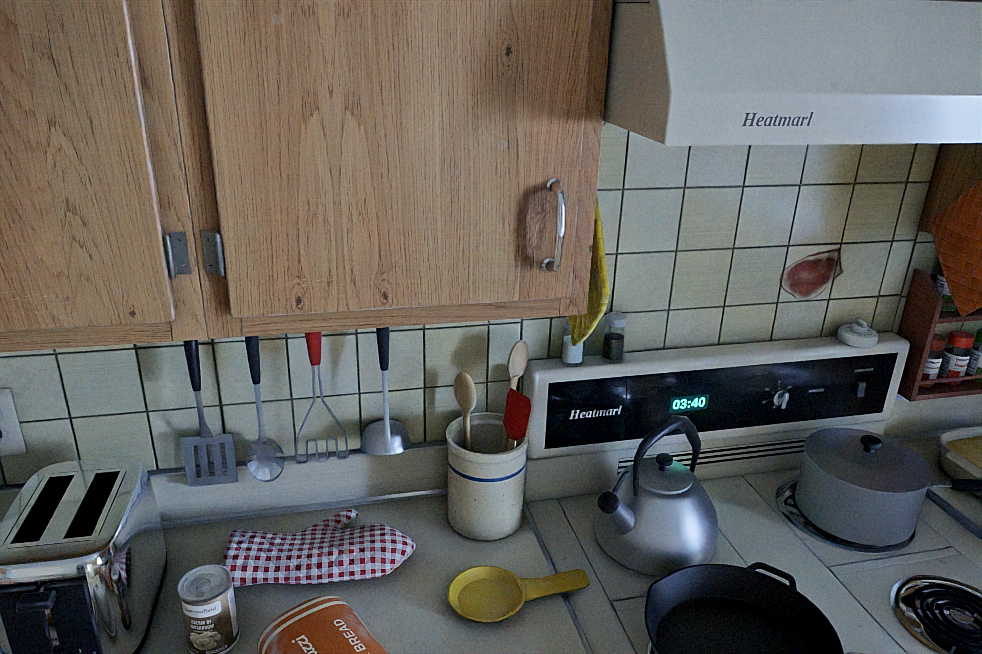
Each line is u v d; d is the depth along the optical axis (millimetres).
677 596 1113
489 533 1233
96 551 914
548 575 1171
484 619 1076
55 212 748
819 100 747
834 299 1417
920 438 1591
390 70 770
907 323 1455
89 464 1080
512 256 885
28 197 737
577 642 1048
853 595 1237
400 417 1291
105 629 938
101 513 978
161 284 800
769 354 1356
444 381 1284
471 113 807
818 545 1275
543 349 1306
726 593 1130
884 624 1113
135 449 1198
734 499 1388
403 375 1261
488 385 1309
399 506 1320
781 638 1059
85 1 684
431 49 772
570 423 1305
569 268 909
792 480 1448
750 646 1044
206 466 1200
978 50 797
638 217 1250
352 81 766
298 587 1130
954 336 1473
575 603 1132
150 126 752
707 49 723
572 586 1130
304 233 815
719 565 1129
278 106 758
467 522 1232
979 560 1252
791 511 1382
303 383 1223
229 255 805
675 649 1035
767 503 1463
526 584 1130
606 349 1290
